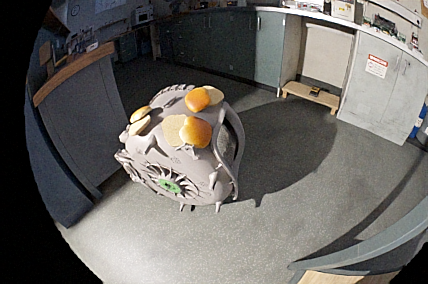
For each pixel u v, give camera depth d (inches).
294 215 27.16
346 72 62.42
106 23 88.88
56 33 14.13
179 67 97.07
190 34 77.78
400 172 30.19
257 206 29.43
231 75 78.78
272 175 36.21
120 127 27.57
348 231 21.17
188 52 85.14
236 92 69.19
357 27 35.17
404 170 30.21
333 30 57.09
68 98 14.08
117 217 20.61
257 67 65.32
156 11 121.78
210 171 19.14
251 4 73.87
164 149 17.41
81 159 18.16
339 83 69.12
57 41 18.18
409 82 30.37
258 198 31.08
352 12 39.52
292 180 34.80
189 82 77.38
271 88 69.42
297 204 29.35
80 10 53.33
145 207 25.59
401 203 21.06
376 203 24.82
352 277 7.62
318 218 25.74
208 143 18.60
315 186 32.84
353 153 40.48
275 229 24.77
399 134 39.50
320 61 70.16
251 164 38.97
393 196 24.33
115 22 99.53
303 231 23.70
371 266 10.05
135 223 21.34
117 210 22.18
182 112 21.24
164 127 17.29
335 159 39.29
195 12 67.26
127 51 113.93
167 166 19.24
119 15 101.94
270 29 54.11
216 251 20.36
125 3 99.98
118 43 107.11
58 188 9.20
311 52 70.72
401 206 20.25
